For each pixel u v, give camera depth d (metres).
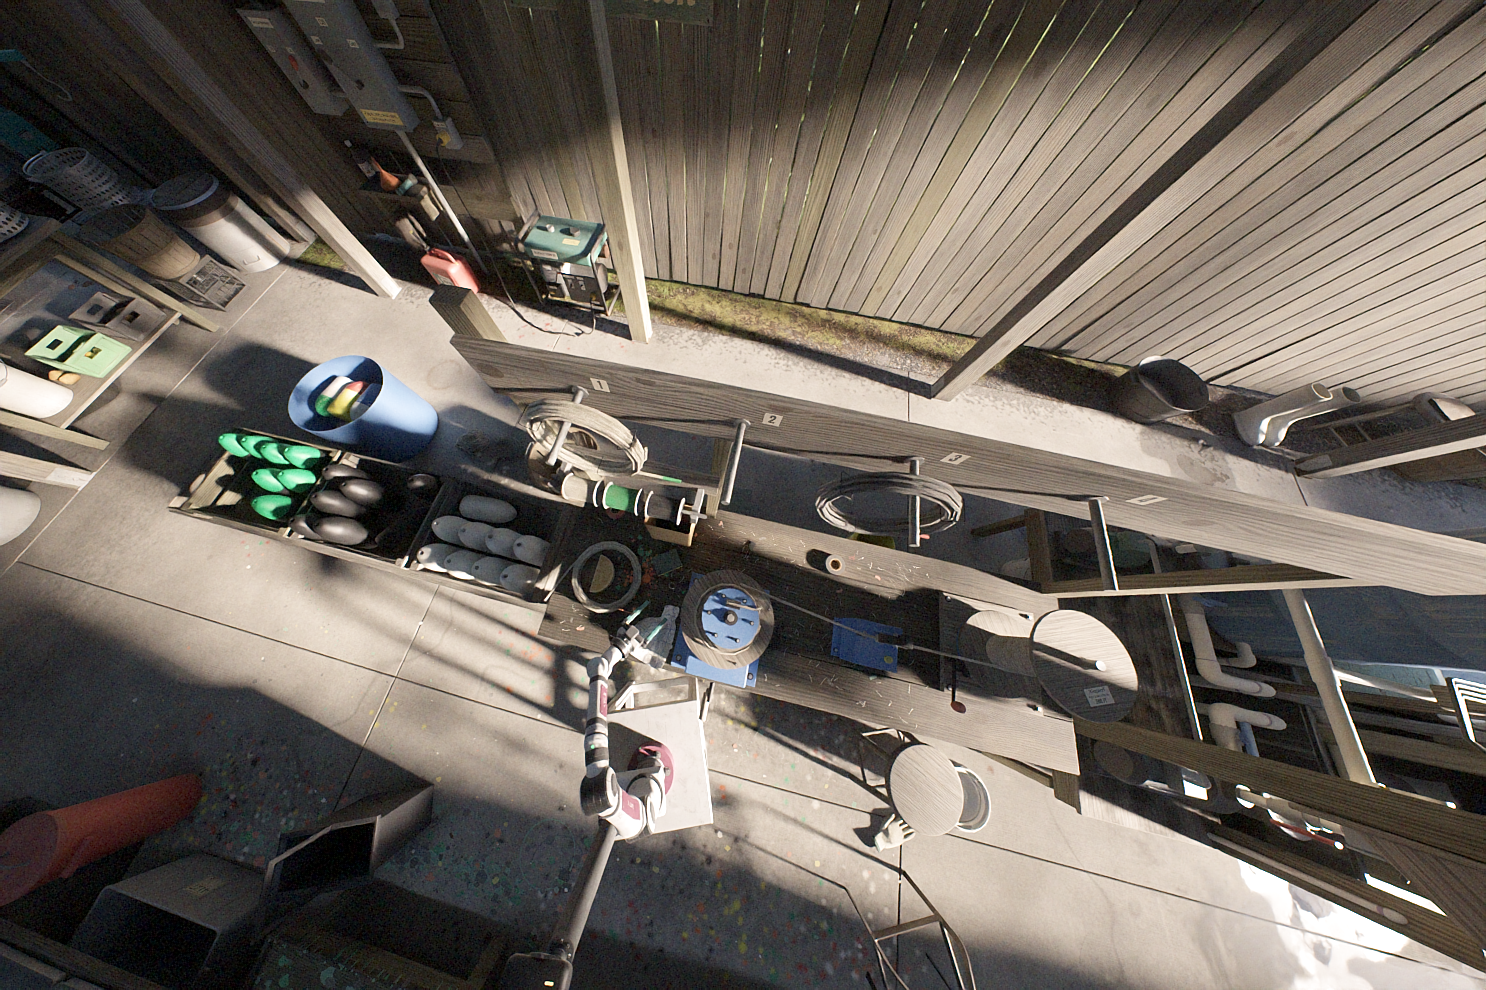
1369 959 1.379
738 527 1.216
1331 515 0.439
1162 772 1.084
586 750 0.685
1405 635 1.002
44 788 1.571
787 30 1.426
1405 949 1.390
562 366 0.529
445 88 1.740
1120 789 1.220
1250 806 1.011
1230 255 1.740
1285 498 2.129
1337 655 1.151
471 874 1.477
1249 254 1.719
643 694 1.733
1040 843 1.520
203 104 1.627
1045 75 1.370
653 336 2.566
